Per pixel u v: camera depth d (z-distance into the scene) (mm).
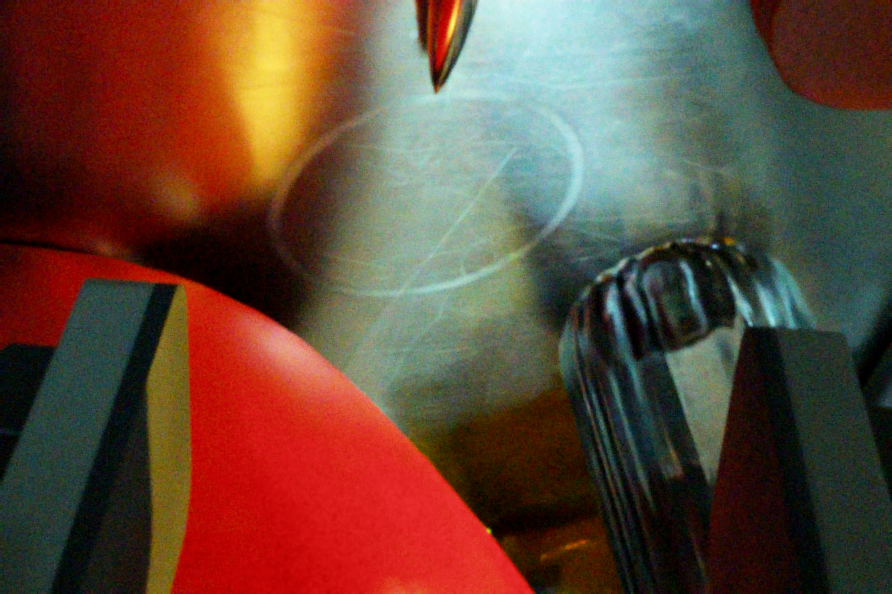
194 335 328
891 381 496
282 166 370
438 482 349
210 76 342
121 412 110
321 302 415
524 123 377
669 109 385
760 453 117
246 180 371
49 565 97
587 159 393
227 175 368
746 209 424
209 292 358
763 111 393
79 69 331
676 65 373
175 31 329
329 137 366
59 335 310
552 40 357
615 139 389
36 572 97
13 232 367
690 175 407
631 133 389
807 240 443
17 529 100
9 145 344
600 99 376
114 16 322
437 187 389
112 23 323
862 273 462
